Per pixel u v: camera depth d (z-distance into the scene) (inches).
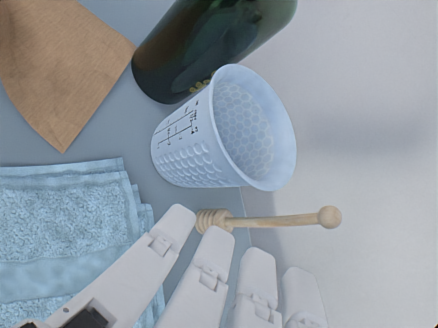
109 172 5.78
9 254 3.47
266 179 3.81
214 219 4.94
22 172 5.04
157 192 5.90
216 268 2.08
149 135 7.09
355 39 6.19
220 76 5.04
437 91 3.22
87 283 3.50
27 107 6.12
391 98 4.55
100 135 6.56
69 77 7.43
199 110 4.76
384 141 4.38
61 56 7.83
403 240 2.57
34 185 4.79
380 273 2.61
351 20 6.44
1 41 6.17
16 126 5.86
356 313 2.41
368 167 4.58
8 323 2.49
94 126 6.69
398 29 4.72
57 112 6.51
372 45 5.53
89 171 5.63
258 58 10.59
